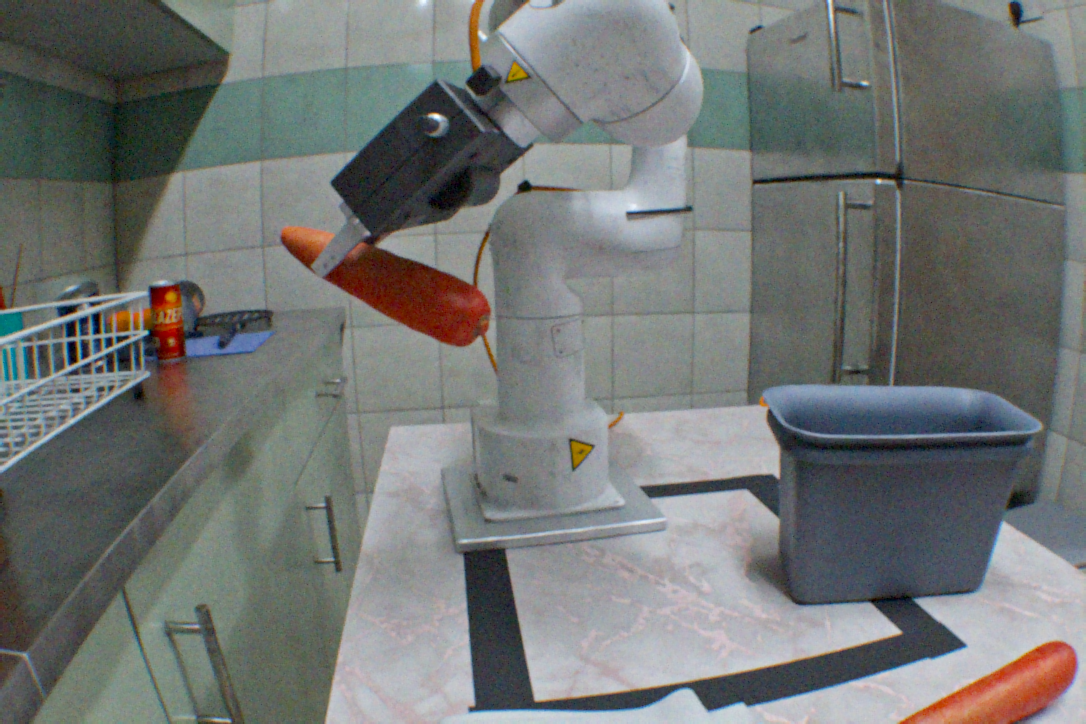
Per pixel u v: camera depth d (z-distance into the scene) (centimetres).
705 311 167.7
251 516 73.9
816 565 46.3
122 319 123.4
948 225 111.9
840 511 45.0
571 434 61.2
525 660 42.9
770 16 152.4
